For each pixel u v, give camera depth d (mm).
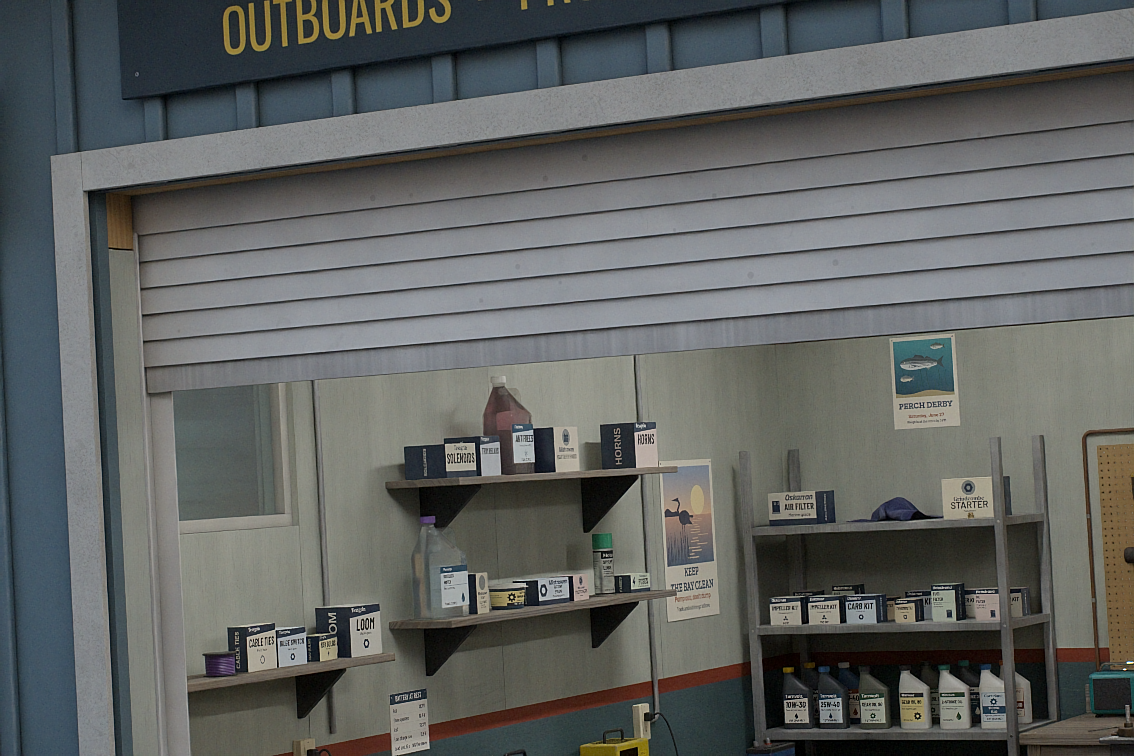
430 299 4677
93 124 4855
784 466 10357
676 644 9525
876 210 4246
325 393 7779
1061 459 9809
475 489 8068
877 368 10168
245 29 4640
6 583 4929
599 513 8980
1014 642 9895
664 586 9477
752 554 9906
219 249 4868
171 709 4992
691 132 4387
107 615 4807
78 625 4824
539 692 8698
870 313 4289
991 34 3976
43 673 4908
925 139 4186
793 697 9924
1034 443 9809
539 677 8704
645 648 9328
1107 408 9725
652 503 9440
